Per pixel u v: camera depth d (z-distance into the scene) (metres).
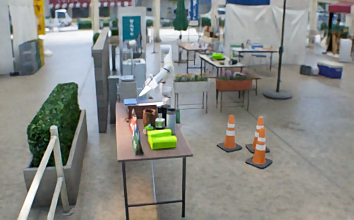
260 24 9.903
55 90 3.919
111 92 4.940
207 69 9.339
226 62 6.574
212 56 6.750
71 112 3.582
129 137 2.811
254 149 4.157
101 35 6.411
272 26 9.979
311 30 17.220
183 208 2.798
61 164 2.676
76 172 3.180
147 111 3.020
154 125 2.976
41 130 2.780
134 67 5.245
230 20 9.664
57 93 3.749
